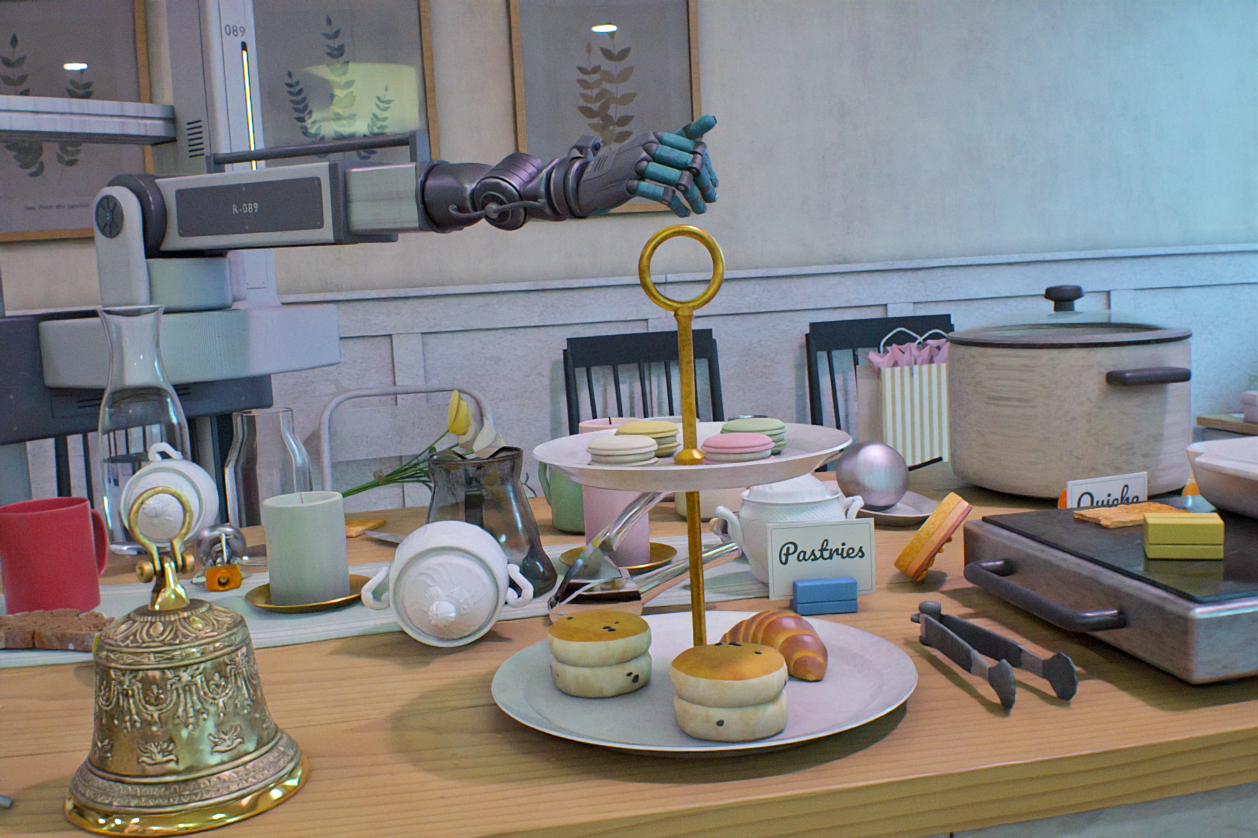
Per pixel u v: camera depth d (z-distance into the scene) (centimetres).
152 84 288.5
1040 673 78.6
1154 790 69.5
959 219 328.7
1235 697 75.0
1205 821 76.2
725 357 320.7
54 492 294.1
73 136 176.5
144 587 119.2
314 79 294.0
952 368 145.3
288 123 294.1
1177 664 75.1
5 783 71.8
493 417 311.3
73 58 283.6
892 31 319.7
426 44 296.4
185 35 180.1
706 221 316.2
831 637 87.7
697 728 71.7
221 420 192.6
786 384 324.5
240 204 151.6
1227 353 347.4
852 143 321.0
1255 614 74.1
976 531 99.9
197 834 64.1
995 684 76.4
